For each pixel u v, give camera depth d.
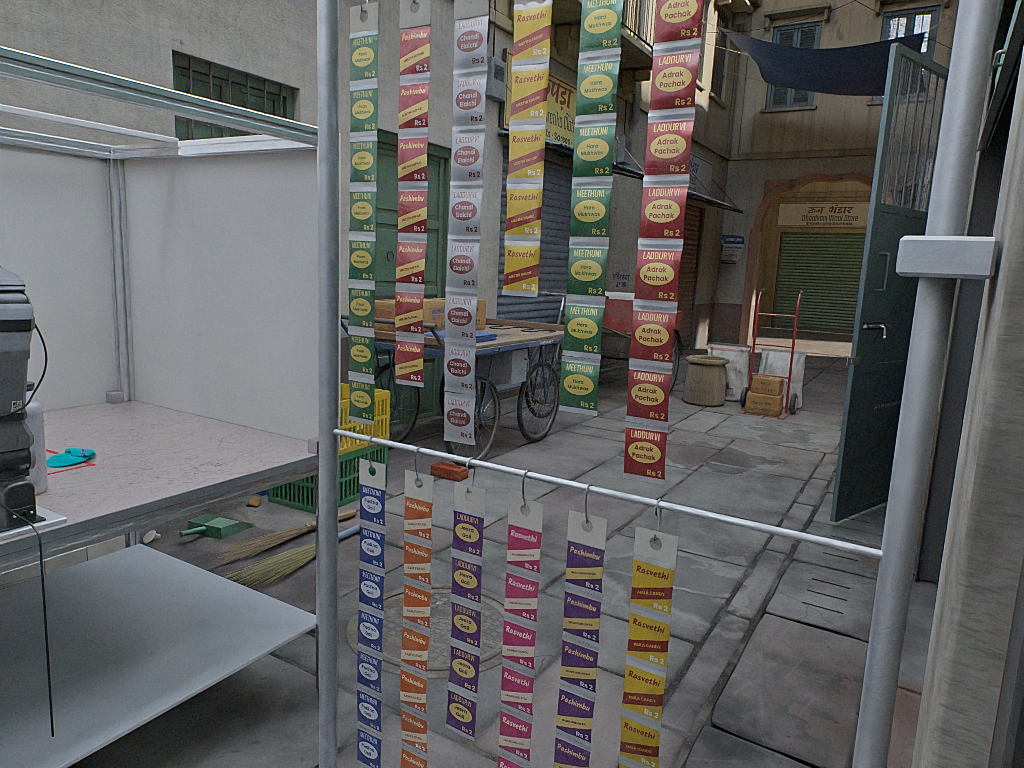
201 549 3.024
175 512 1.551
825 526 3.640
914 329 0.566
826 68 8.713
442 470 4.141
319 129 0.869
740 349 6.993
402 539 3.222
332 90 0.860
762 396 6.364
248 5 3.736
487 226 5.933
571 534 0.762
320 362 0.918
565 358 0.741
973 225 2.801
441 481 4.094
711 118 10.882
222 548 3.042
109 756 1.786
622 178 8.239
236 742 1.854
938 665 0.533
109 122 3.201
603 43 0.676
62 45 3.001
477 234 0.779
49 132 2.998
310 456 1.864
